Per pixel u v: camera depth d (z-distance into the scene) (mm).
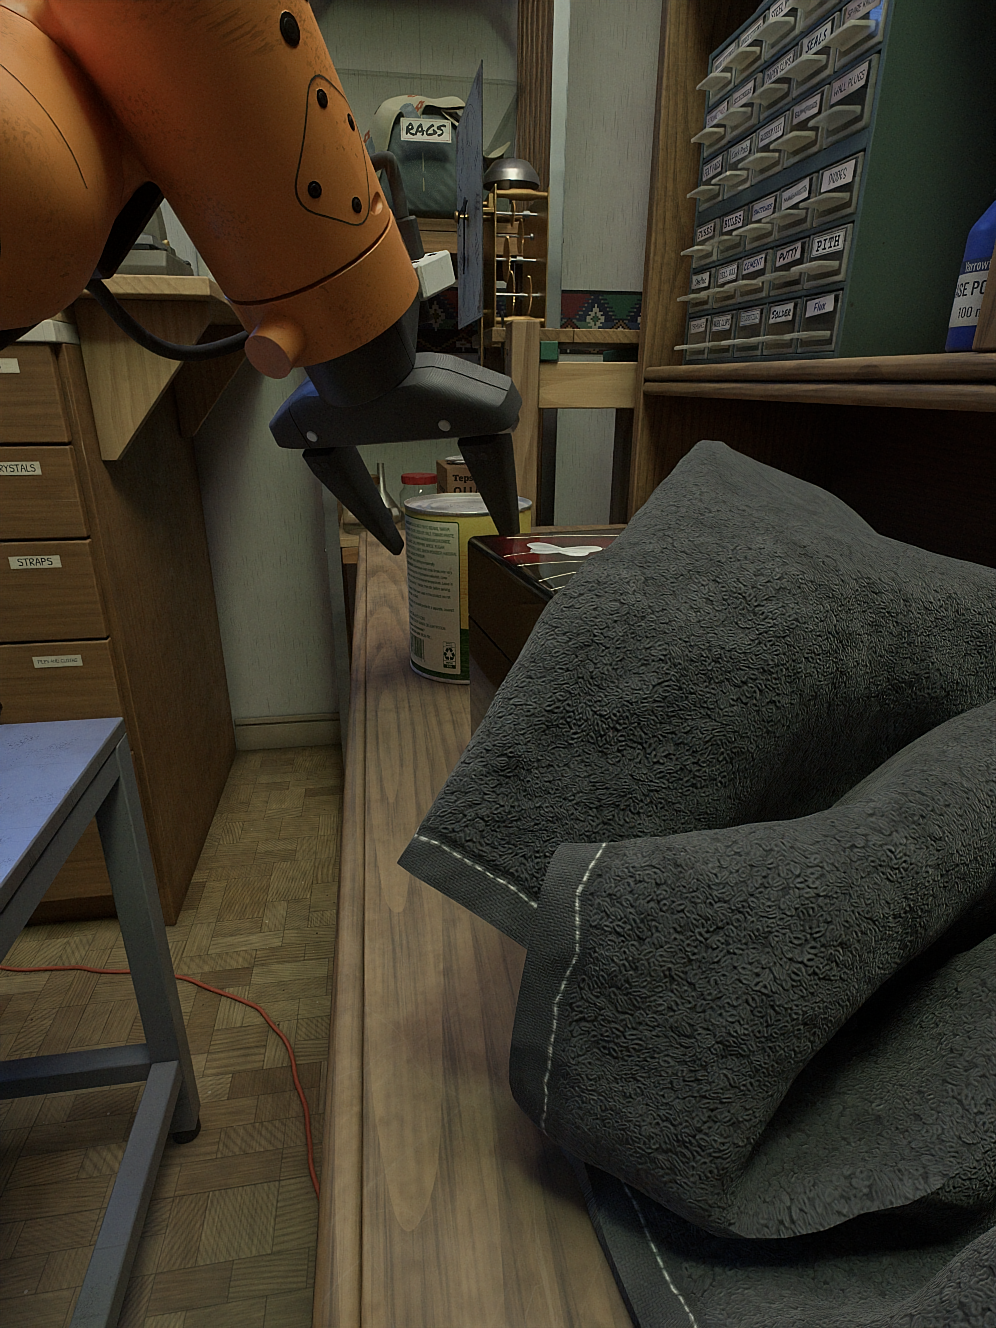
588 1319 142
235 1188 824
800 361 541
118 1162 850
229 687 1739
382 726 384
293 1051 992
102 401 976
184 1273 745
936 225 515
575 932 148
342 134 253
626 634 171
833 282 576
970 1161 141
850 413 892
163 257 898
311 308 276
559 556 263
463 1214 159
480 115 751
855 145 505
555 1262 151
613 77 1427
